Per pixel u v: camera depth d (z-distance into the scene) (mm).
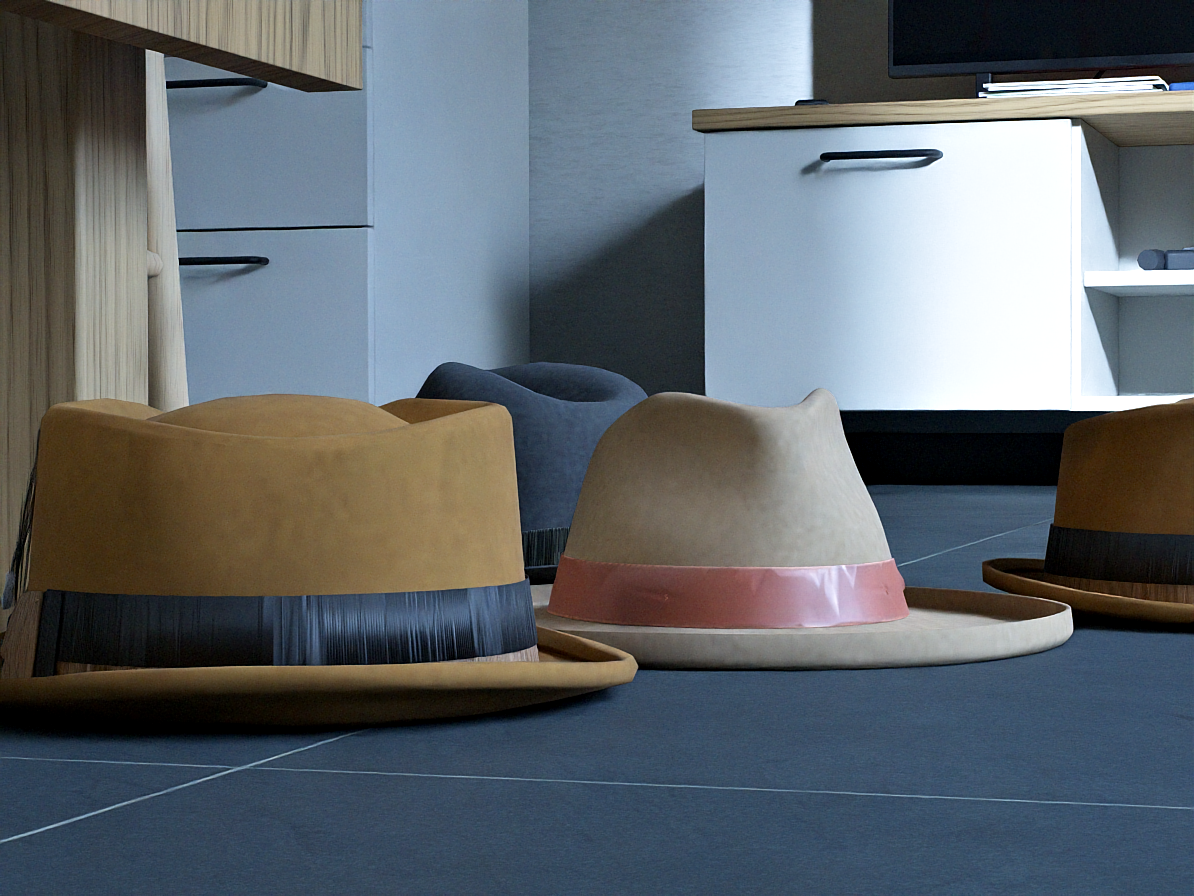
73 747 891
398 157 3359
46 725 952
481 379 1535
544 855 676
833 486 1245
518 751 876
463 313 3581
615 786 796
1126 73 3594
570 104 3836
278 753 873
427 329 3455
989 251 3236
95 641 953
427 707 934
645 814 742
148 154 1623
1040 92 3240
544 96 3848
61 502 984
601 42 3820
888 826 720
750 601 1208
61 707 931
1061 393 3213
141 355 1293
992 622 1329
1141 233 3582
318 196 3288
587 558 1270
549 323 3852
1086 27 3391
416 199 3417
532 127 3854
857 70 3707
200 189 3337
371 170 3279
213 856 677
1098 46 3387
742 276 3331
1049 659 1178
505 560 1005
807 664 1130
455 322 3552
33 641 979
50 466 995
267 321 3312
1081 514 1398
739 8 3757
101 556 960
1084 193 3252
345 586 943
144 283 1296
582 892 625
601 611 1245
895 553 1987
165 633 939
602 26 3819
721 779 810
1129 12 3375
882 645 1137
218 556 940
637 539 1241
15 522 1248
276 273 3307
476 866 660
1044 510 2737
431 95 3467
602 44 3819
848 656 1132
